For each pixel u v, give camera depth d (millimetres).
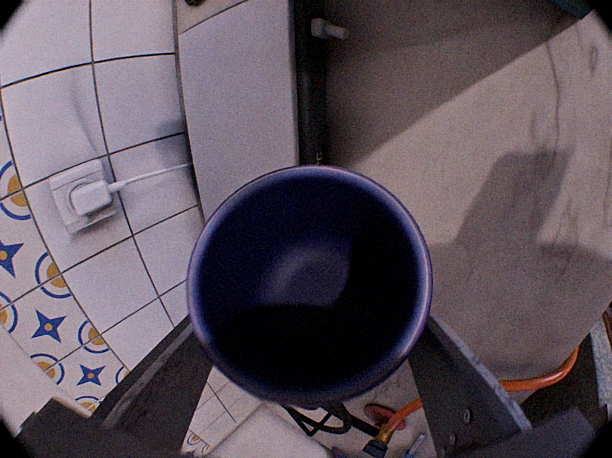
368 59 190
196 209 469
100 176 280
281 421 845
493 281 198
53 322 270
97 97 266
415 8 146
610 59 71
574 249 139
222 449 723
